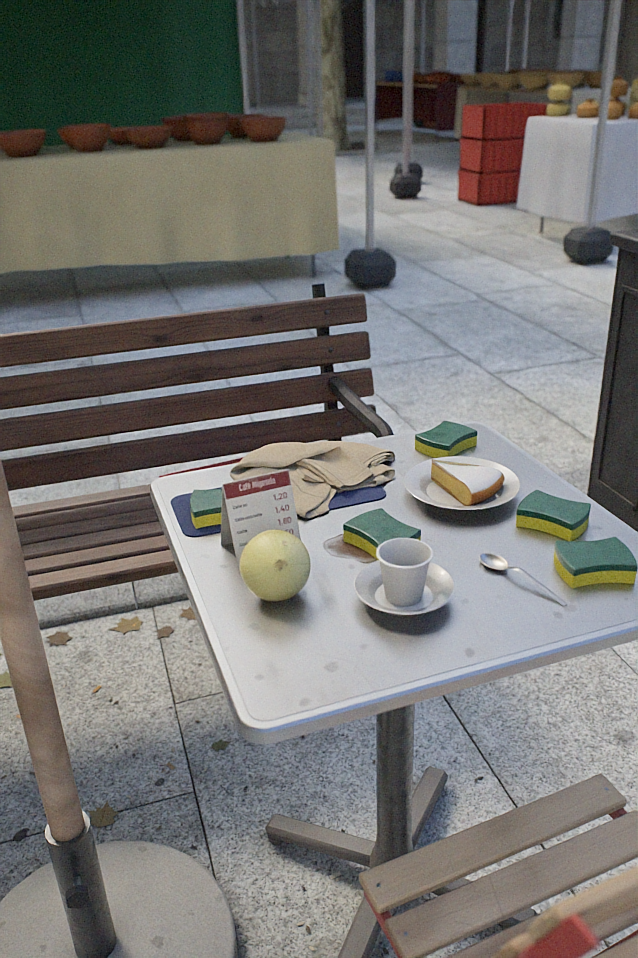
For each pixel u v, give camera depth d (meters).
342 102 11.350
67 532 1.740
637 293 2.067
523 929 0.918
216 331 1.853
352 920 1.418
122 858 1.472
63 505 1.857
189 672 2.005
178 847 1.560
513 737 1.781
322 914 1.430
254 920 1.424
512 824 1.042
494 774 1.698
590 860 0.993
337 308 1.922
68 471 1.818
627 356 2.153
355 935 1.335
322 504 1.207
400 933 0.919
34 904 1.392
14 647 1.017
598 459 2.345
